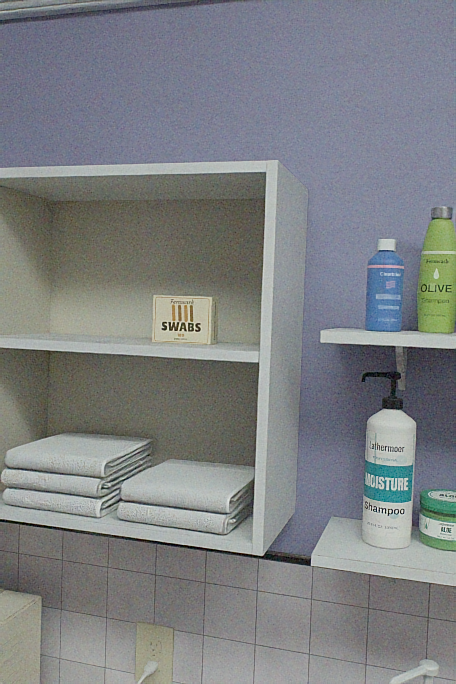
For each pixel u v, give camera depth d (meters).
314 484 1.330
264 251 1.075
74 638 1.482
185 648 1.408
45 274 1.443
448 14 1.233
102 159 1.438
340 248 1.301
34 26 1.474
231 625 1.378
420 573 1.061
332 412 1.315
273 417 1.118
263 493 1.088
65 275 1.455
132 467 1.304
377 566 1.080
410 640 1.277
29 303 1.392
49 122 1.471
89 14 1.436
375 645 1.296
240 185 1.196
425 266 1.170
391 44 1.263
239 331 1.349
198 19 1.368
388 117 1.269
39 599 1.414
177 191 1.282
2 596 1.411
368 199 1.284
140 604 1.434
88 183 1.230
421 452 1.270
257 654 1.364
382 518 1.143
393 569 1.073
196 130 1.376
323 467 1.324
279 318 1.126
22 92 1.488
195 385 1.379
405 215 1.265
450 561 1.098
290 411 1.250
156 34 1.395
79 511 1.195
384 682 1.294
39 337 1.271
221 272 1.356
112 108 1.428
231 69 1.352
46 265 1.445
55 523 1.198
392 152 1.268
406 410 1.275
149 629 1.424
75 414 1.459
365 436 1.299
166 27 1.388
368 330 1.145
